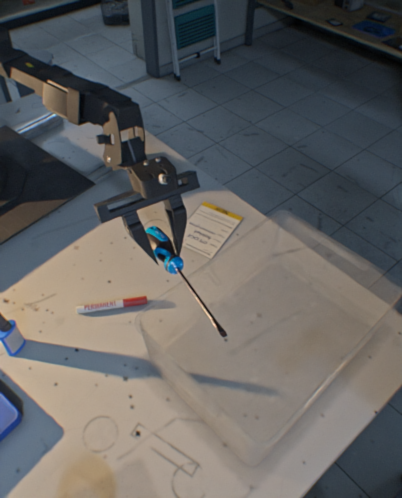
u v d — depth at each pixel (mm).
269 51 3390
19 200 1009
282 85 3041
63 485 647
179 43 2945
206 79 3106
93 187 1094
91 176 1074
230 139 2620
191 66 3238
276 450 677
